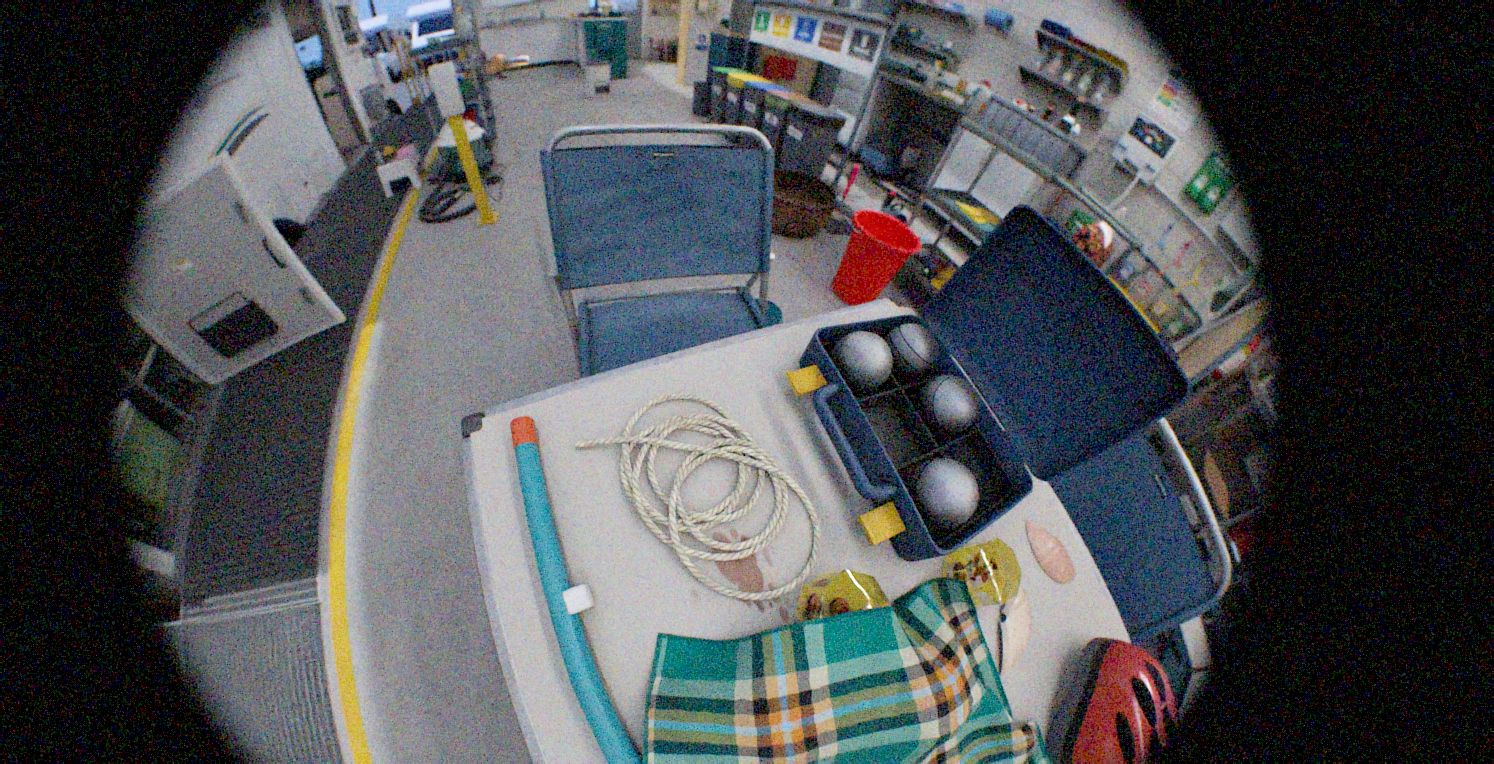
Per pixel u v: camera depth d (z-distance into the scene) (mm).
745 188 726
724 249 796
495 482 296
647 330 767
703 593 266
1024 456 302
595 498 300
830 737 171
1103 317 232
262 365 1046
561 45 4817
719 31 2561
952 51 1874
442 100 1104
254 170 1131
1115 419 229
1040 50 1268
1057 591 274
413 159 1858
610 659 230
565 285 713
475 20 4019
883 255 1289
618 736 186
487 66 4030
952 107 1747
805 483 329
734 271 820
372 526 818
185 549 557
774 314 1334
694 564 278
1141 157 992
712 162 682
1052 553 287
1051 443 294
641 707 213
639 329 771
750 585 272
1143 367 199
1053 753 165
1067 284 261
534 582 254
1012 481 315
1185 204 873
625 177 661
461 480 943
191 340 725
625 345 745
